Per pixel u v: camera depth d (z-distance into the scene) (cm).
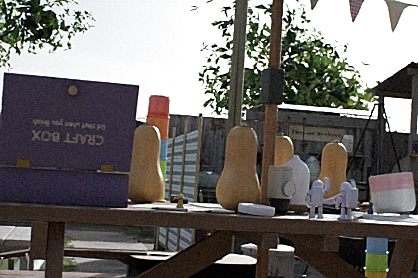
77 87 174.3
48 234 174.1
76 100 174.9
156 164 219.4
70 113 175.2
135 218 174.7
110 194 181.6
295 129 820.3
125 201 182.5
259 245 183.7
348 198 190.2
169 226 176.4
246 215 183.1
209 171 748.0
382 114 832.9
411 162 746.4
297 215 201.6
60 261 171.5
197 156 563.6
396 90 840.1
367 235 186.3
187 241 594.3
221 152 804.3
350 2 424.7
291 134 819.2
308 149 824.3
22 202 176.0
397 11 431.2
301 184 214.8
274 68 217.7
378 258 282.1
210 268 258.8
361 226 186.1
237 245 483.0
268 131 217.9
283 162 230.9
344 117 845.5
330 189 244.8
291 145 233.1
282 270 435.9
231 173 199.0
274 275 434.2
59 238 174.1
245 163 199.2
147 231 973.7
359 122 827.2
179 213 177.0
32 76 171.2
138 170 217.1
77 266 624.7
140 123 225.3
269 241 181.2
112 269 620.3
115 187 182.0
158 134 221.3
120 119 178.5
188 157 624.7
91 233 961.4
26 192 176.2
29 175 176.5
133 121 179.4
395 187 228.7
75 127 176.2
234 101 399.1
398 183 228.9
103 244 827.1
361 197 775.8
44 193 177.3
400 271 257.1
